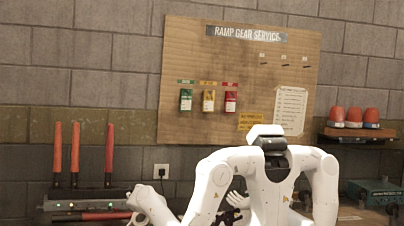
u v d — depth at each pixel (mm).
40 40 2190
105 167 2261
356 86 2789
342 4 2670
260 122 2597
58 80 2245
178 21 2364
